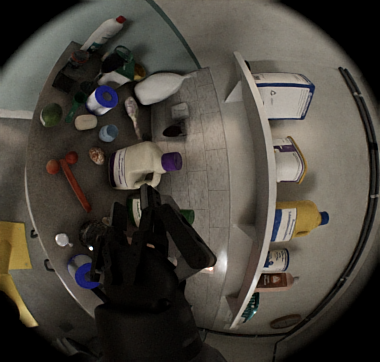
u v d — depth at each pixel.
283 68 0.312
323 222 0.247
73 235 0.287
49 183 0.236
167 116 0.641
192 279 0.680
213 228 0.591
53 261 0.197
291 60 0.261
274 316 0.391
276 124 0.416
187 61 0.454
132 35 0.230
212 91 0.514
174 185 0.664
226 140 0.522
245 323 0.503
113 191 0.460
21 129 0.404
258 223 0.417
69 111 0.246
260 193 0.405
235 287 0.557
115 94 0.355
